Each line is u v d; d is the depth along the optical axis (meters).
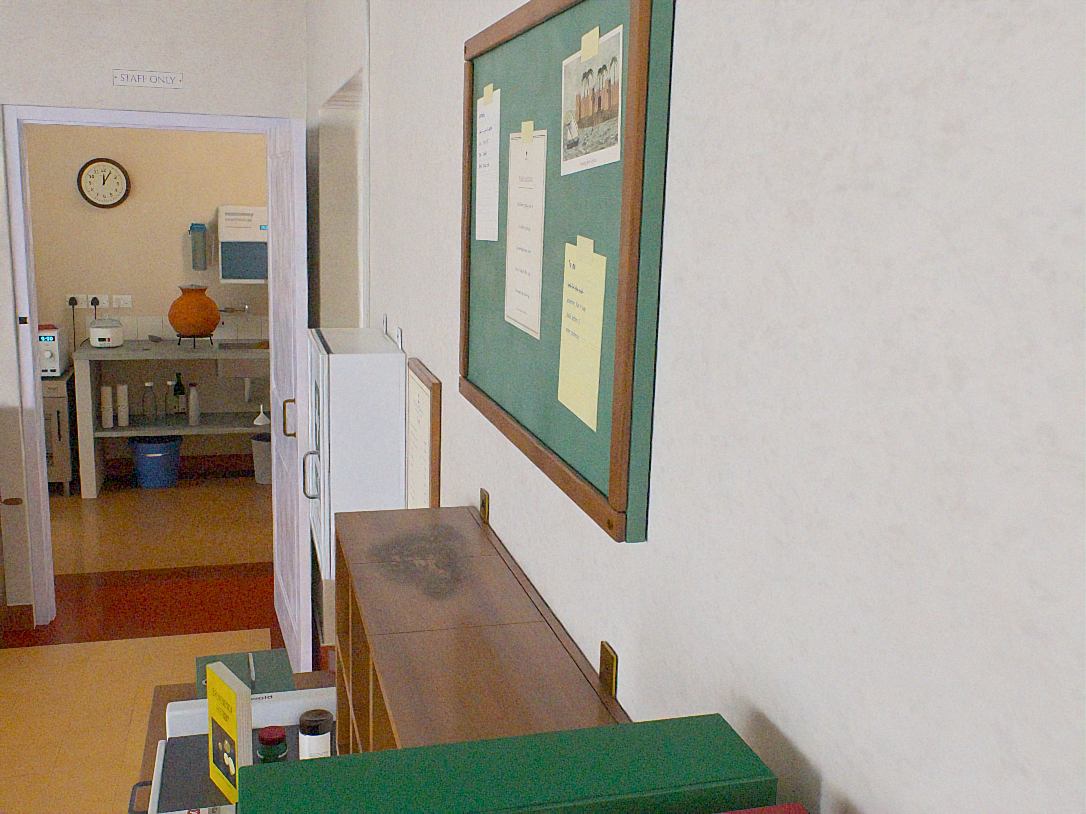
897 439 0.452
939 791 0.430
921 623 0.439
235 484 6.580
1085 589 0.353
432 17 1.500
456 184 1.361
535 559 1.029
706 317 0.636
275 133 3.916
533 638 0.912
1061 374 0.361
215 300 6.672
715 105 0.617
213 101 4.179
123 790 3.246
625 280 0.700
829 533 0.507
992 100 0.391
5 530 4.285
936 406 0.426
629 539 0.734
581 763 0.515
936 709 0.431
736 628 0.607
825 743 0.515
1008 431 0.386
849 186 0.484
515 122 1.000
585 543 0.875
